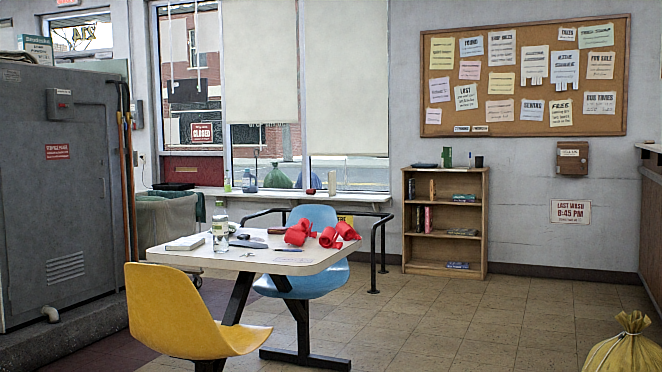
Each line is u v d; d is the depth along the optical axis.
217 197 5.415
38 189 3.006
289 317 3.606
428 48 4.610
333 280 2.851
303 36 5.139
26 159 2.934
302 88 5.197
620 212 4.186
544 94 4.296
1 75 2.804
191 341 1.826
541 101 4.309
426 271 4.567
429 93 4.645
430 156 4.712
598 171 4.216
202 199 4.226
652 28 3.982
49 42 3.493
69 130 3.186
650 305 3.724
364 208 4.997
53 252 3.106
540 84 4.300
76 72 3.237
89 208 3.337
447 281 4.383
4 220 2.830
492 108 4.457
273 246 2.340
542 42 4.264
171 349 1.871
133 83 5.881
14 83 2.872
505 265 4.557
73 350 3.083
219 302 3.945
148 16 5.804
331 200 5.097
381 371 2.785
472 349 3.040
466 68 4.505
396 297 3.992
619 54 4.069
